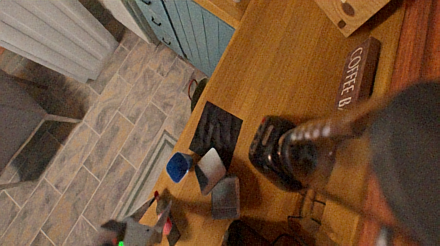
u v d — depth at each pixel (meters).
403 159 0.096
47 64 1.068
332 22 0.565
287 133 0.312
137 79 1.465
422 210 0.089
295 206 0.417
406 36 0.430
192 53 1.161
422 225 0.088
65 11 1.048
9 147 0.955
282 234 0.396
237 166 0.437
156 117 1.383
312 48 0.537
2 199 1.195
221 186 0.421
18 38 0.896
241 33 0.542
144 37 1.341
